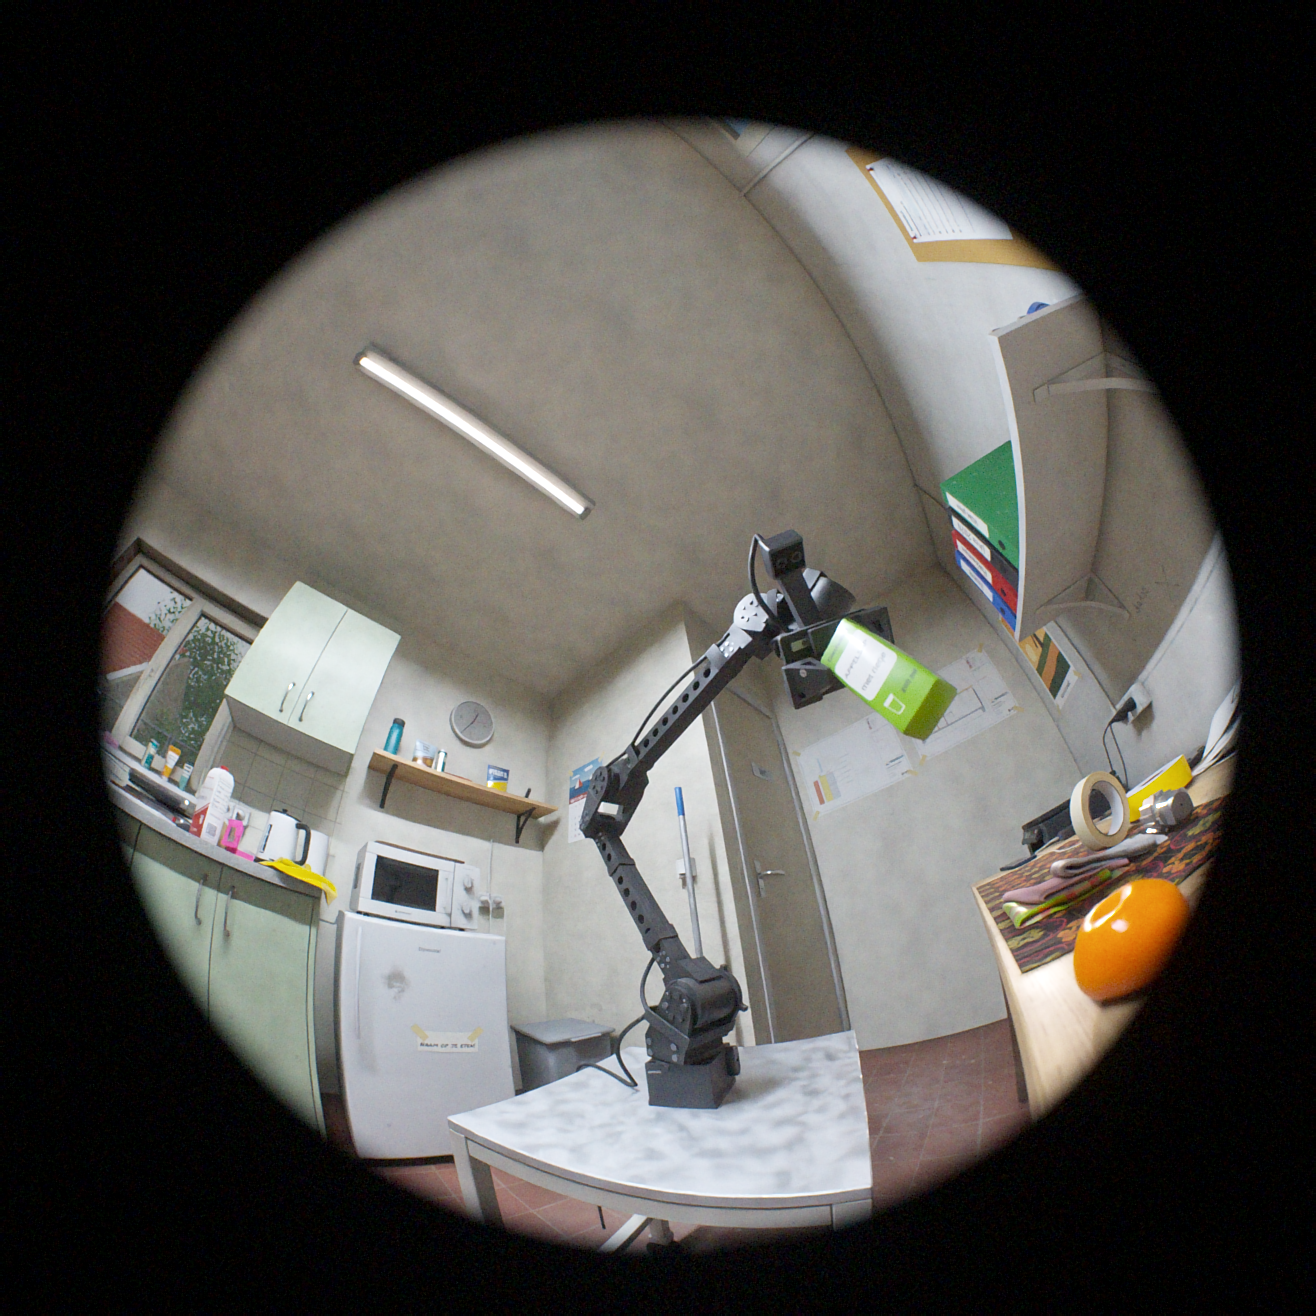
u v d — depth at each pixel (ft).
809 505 5.253
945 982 3.382
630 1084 1.053
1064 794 3.329
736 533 5.611
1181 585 0.781
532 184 1.317
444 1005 2.369
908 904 4.401
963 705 5.045
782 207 1.534
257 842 2.622
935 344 1.895
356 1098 1.091
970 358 1.647
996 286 0.816
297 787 3.445
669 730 1.920
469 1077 1.997
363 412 3.045
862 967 4.357
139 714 1.621
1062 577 1.857
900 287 1.594
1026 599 2.049
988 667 4.909
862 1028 3.773
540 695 8.253
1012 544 1.822
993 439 2.184
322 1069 1.569
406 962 2.374
